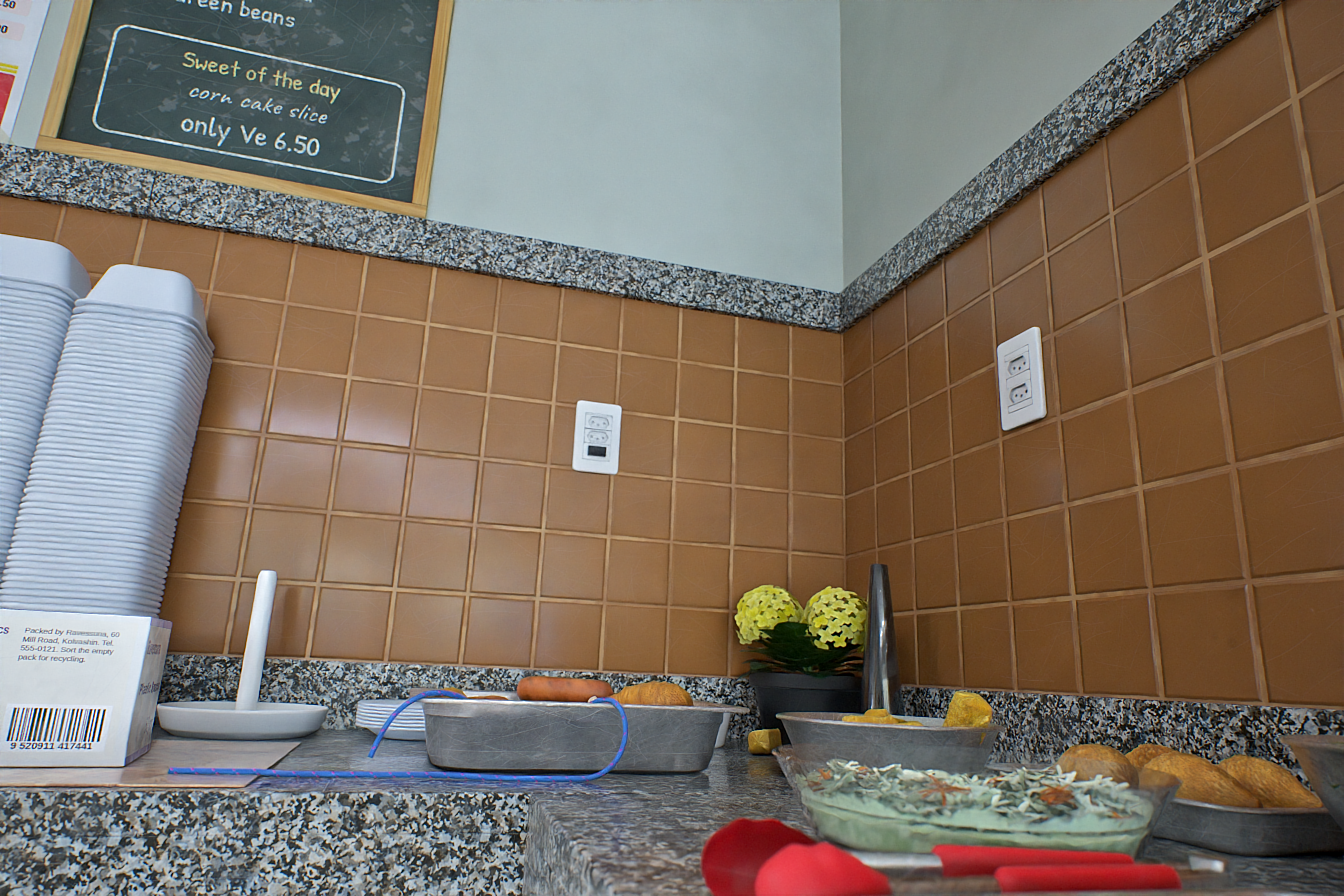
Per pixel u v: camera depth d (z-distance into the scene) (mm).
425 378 1312
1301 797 580
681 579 1354
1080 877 343
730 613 1364
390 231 1337
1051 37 1086
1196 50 837
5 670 662
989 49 1216
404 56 1429
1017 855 378
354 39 1410
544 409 1355
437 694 743
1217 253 805
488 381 1340
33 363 1021
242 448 1212
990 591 1069
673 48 1605
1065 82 1050
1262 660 717
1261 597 724
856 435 1458
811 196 1615
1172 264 854
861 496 1417
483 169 1431
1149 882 355
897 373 1349
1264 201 764
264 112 1336
